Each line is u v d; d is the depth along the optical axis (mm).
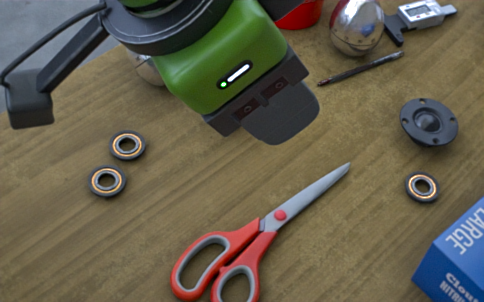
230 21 296
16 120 345
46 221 600
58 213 607
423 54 783
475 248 549
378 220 636
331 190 652
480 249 549
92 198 620
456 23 825
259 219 614
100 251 588
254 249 592
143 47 301
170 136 673
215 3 292
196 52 298
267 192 643
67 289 563
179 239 604
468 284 537
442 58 782
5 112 671
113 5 315
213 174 650
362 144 690
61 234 594
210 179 646
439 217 644
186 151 664
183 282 578
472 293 539
